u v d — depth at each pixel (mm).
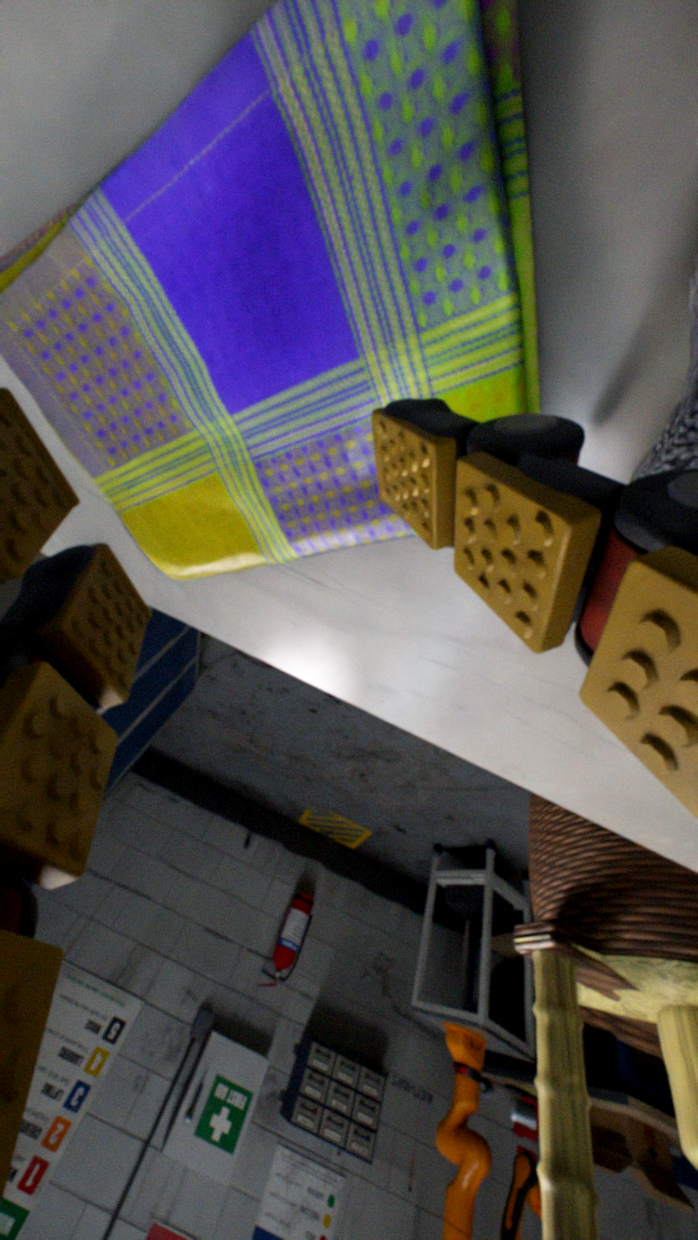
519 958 2858
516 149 113
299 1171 2009
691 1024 406
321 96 113
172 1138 1881
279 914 2712
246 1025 2307
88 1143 1877
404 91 108
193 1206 1851
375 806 2568
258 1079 2091
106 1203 1787
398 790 2349
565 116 113
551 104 113
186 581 287
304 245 137
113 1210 1782
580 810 309
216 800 3076
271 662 316
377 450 74
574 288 134
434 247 126
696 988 397
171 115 122
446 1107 2335
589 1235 313
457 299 134
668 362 138
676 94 106
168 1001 2271
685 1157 1798
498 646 236
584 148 116
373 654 274
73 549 68
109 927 2405
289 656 304
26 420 57
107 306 169
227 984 2399
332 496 192
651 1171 1530
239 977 2434
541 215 126
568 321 139
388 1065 2378
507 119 109
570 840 531
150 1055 2116
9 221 176
